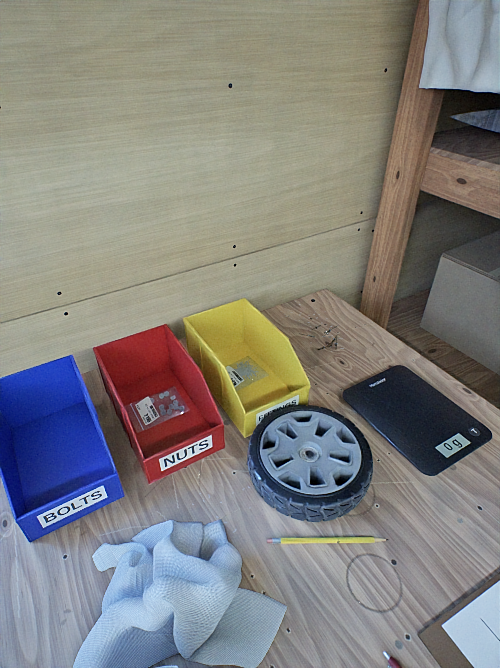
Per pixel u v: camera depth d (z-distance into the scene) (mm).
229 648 501
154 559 552
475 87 783
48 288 848
